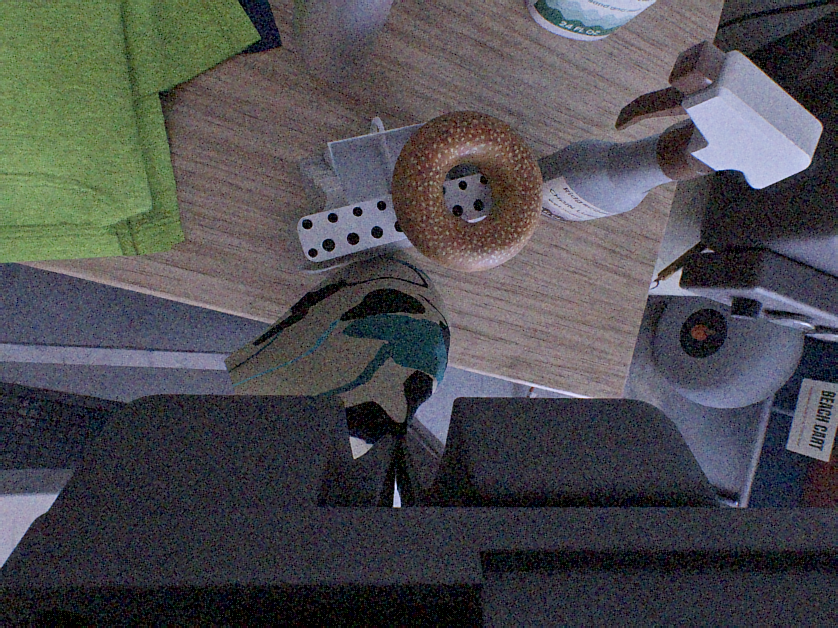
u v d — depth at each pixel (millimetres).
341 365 184
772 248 571
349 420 144
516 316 404
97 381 1099
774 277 577
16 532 340
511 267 400
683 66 209
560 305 416
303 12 276
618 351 436
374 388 158
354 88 354
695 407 1633
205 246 329
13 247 296
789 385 1308
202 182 327
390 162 332
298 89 342
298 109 343
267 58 335
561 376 420
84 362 966
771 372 1201
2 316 1039
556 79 403
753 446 1338
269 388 185
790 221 532
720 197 627
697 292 673
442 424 1359
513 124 393
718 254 630
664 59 434
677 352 1423
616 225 429
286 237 335
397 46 362
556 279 413
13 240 295
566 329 419
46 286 1060
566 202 358
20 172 285
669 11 433
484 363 397
